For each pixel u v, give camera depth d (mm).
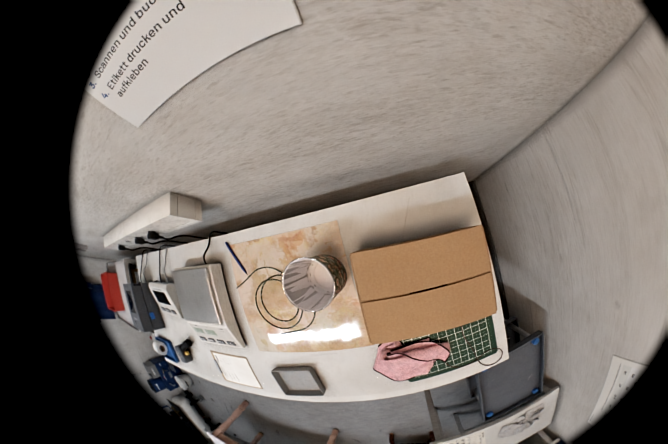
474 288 398
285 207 798
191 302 428
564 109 501
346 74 254
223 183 427
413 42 224
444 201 595
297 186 612
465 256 416
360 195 943
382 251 423
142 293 395
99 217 194
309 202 825
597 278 434
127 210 289
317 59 213
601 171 409
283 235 575
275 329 499
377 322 384
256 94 228
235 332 454
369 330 379
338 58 222
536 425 363
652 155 202
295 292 432
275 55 184
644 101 185
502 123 546
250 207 668
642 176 249
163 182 296
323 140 407
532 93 398
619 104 276
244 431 728
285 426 882
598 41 192
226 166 363
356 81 273
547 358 660
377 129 426
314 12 149
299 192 671
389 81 291
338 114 339
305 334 499
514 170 911
